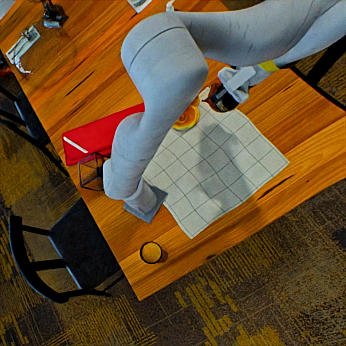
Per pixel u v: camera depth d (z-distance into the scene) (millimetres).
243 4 1730
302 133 864
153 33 324
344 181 1401
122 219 1074
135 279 1022
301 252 1433
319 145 842
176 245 980
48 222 2104
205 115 998
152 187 1033
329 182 819
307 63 1545
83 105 1217
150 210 1020
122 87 1151
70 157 1169
